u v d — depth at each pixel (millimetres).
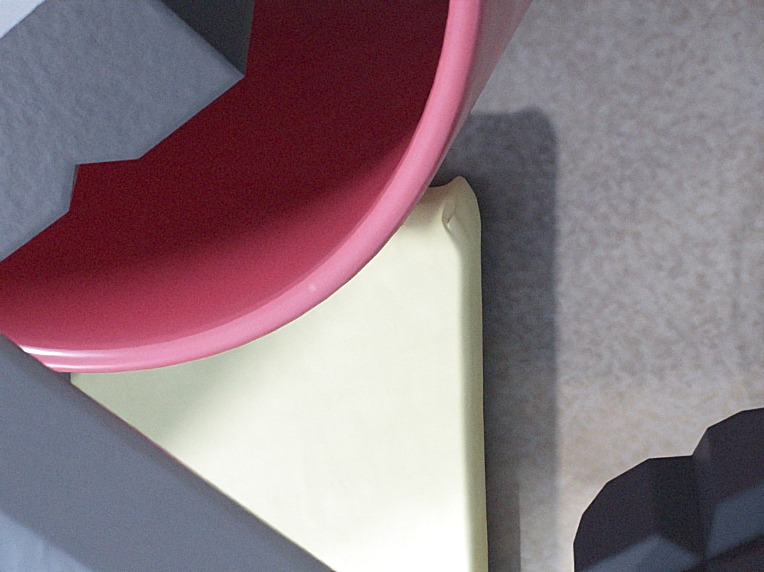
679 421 253
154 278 160
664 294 242
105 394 265
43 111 73
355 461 258
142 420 266
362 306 243
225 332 145
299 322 248
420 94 168
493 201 242
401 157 142
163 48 71
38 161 75
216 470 267
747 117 225
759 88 222
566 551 272
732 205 232
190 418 263
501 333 253
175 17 70
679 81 225
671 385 250
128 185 177
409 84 178
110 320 154
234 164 180
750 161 228
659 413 253
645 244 239
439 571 265
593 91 229
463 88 127
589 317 248
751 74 222
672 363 248
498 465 266
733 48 221
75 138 74
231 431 262
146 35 71
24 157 75
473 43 125
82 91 73
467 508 257
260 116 190
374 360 248
